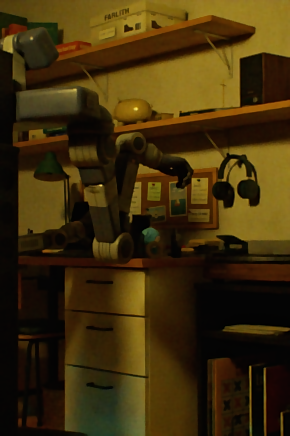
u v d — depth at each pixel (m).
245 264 2.474
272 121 2.887
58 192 3.815
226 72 3.088
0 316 2.009
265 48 2.957
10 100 2.094
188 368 2.650
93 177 2.172
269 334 2.492
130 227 3.429
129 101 3.229
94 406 2.684
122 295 2.597
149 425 2.522
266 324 2.674
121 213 2.278
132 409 2.553
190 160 3.212
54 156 3.343
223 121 2.883
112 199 2.216
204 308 2.619
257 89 2.723
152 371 2.536
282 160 2.892
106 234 2.242
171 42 3.128
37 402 3.505
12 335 2.056
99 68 3.571
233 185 3.052
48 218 3.866
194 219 3.173
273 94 2.734
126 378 2.576
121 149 2.327
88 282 2.666
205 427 2.607
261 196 2.956
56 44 3.707
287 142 2.878
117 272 2.616
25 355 3.726
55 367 3.687
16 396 2.067
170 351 2.594
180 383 2.622
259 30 2.978
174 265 2.603
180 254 2.733
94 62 3.470
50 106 2.046
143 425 2.516
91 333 2.703
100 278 2.676
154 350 2.545
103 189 2.183
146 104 3.221
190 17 3.228
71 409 2.770
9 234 2.052
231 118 2.813
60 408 2.870
